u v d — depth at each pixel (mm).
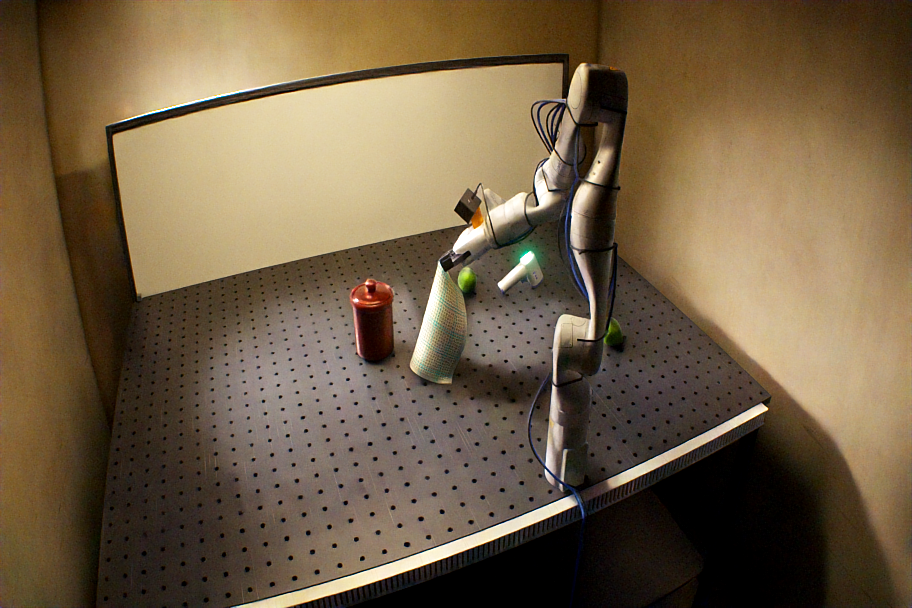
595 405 1601
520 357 1787
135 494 1300
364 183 2271
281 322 1934
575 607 1853
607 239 1165
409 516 1306
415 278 2149
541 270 2195
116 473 1348
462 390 1658
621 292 2073
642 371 1715
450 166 2387
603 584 1919
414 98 2226
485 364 1751
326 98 2093
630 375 1701
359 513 1309
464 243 1501
